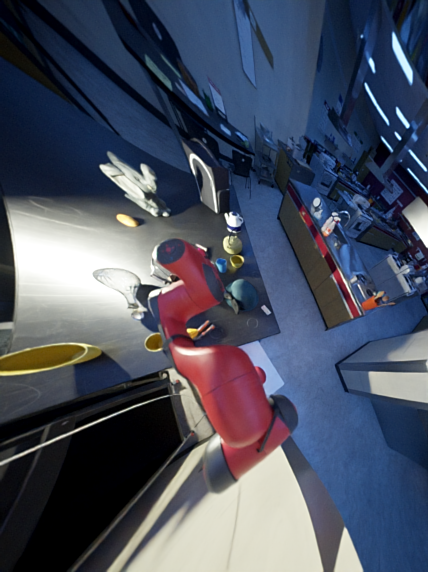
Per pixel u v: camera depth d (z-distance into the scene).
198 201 0.959
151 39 1.624
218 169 0.751
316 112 4.355
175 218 0.813
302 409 1.631
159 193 0.813
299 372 1.796
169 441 0.844
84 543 0.526
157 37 1.796
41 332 0.437
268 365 0.897
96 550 0.595
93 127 0.778
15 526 0.408
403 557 1.554
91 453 0.719
